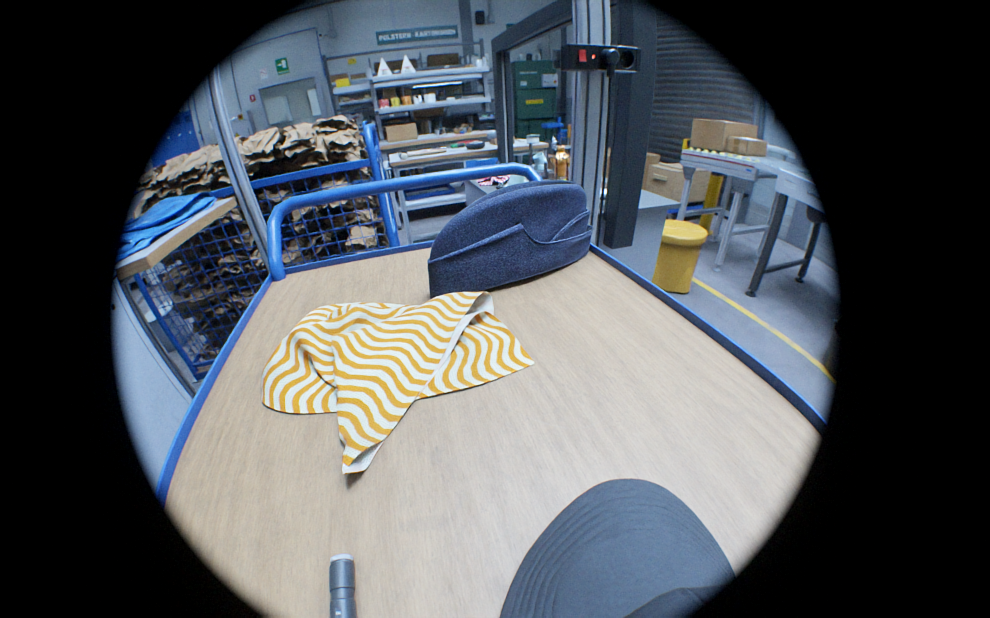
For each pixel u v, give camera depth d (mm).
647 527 147
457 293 400
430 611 159
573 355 324
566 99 5696
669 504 163
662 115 3600
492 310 397
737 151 1905
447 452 245
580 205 463
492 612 157
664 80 3382
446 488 221
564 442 244
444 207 4221
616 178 900
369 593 167
